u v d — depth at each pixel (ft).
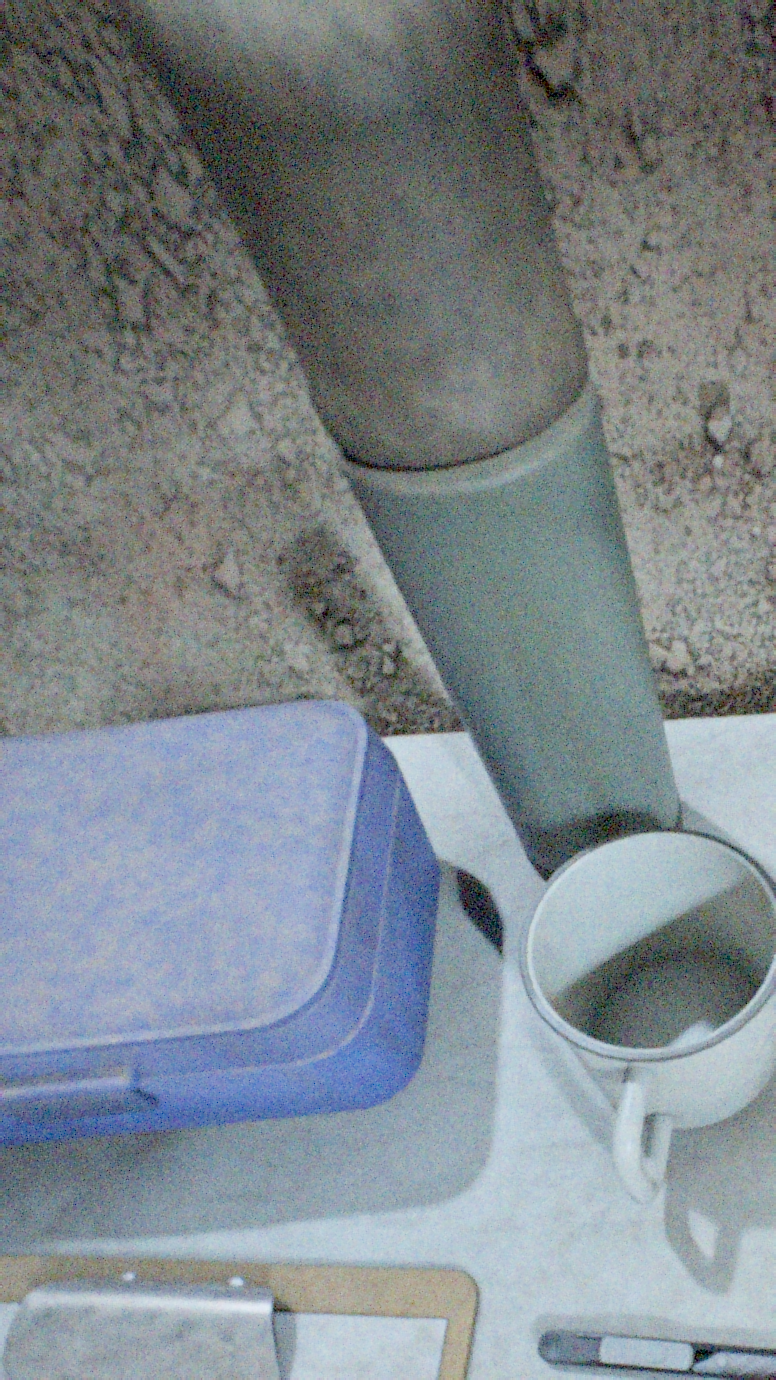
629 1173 0.899
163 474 2.832
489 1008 1.238
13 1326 1.027
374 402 0.701
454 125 0.597
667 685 3.155
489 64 0.608
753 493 2.791
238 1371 1.005
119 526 2.925
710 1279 1.042
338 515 2.908
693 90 2.201
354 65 0.568
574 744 1.038
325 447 2.796
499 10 0.627
